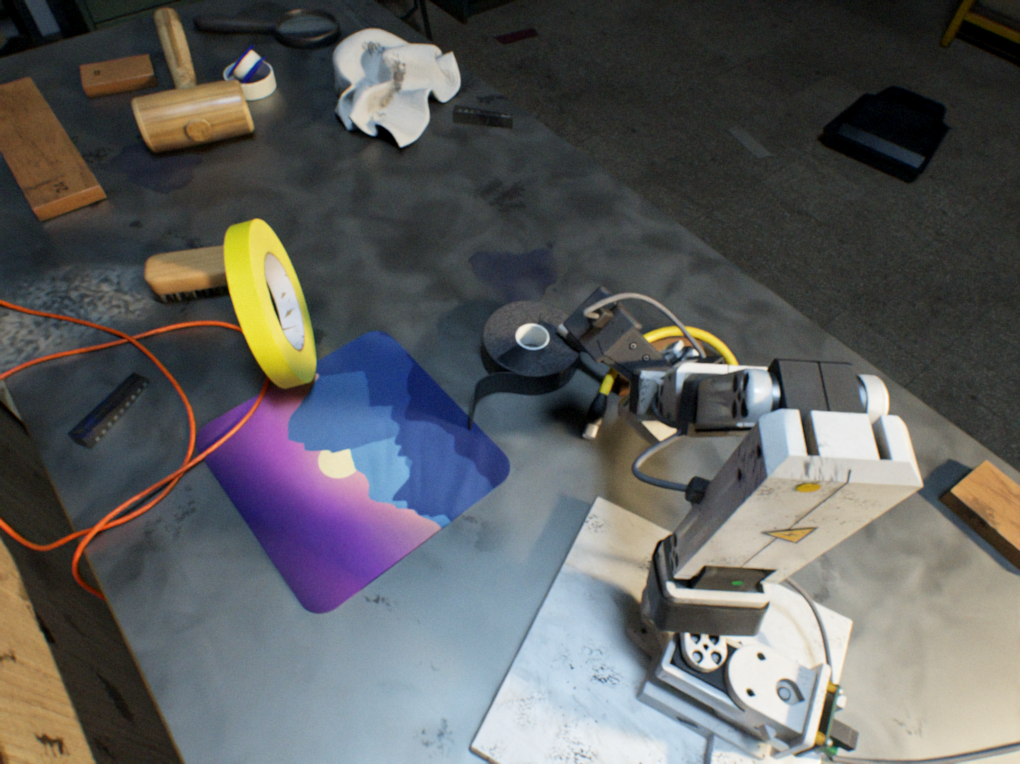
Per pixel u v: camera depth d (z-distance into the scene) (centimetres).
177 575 46.9
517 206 71.1
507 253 66.9
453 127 78.9
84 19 189.1
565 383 57.5
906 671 44.9
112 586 46.3
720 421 28.0
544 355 56.1
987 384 173.5
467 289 63.8
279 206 69.8
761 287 65.3
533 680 42.2
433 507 50.3
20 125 73.4
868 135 232.2
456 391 56.9
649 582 37.8
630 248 67.9
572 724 40.8
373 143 76.6
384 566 47.5
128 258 64.7
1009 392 172.3
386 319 61.3
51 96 79.8
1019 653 45.8
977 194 219.4
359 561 47.7
